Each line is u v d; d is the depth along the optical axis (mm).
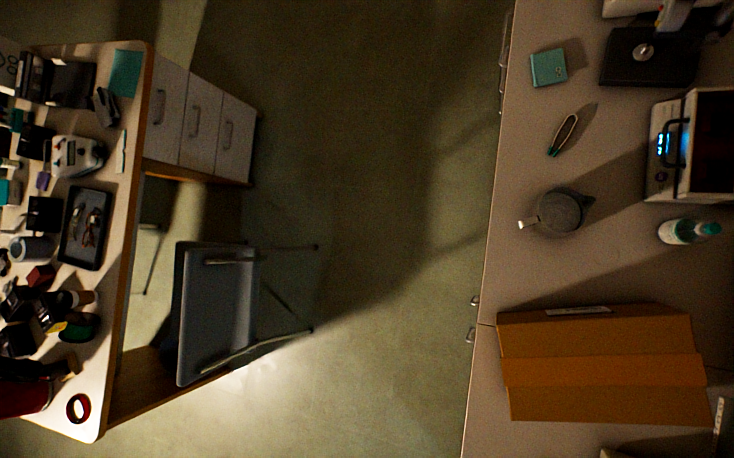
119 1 2463
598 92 727
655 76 673
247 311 1474
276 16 2059
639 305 655
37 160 1465
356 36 1895
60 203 1453
